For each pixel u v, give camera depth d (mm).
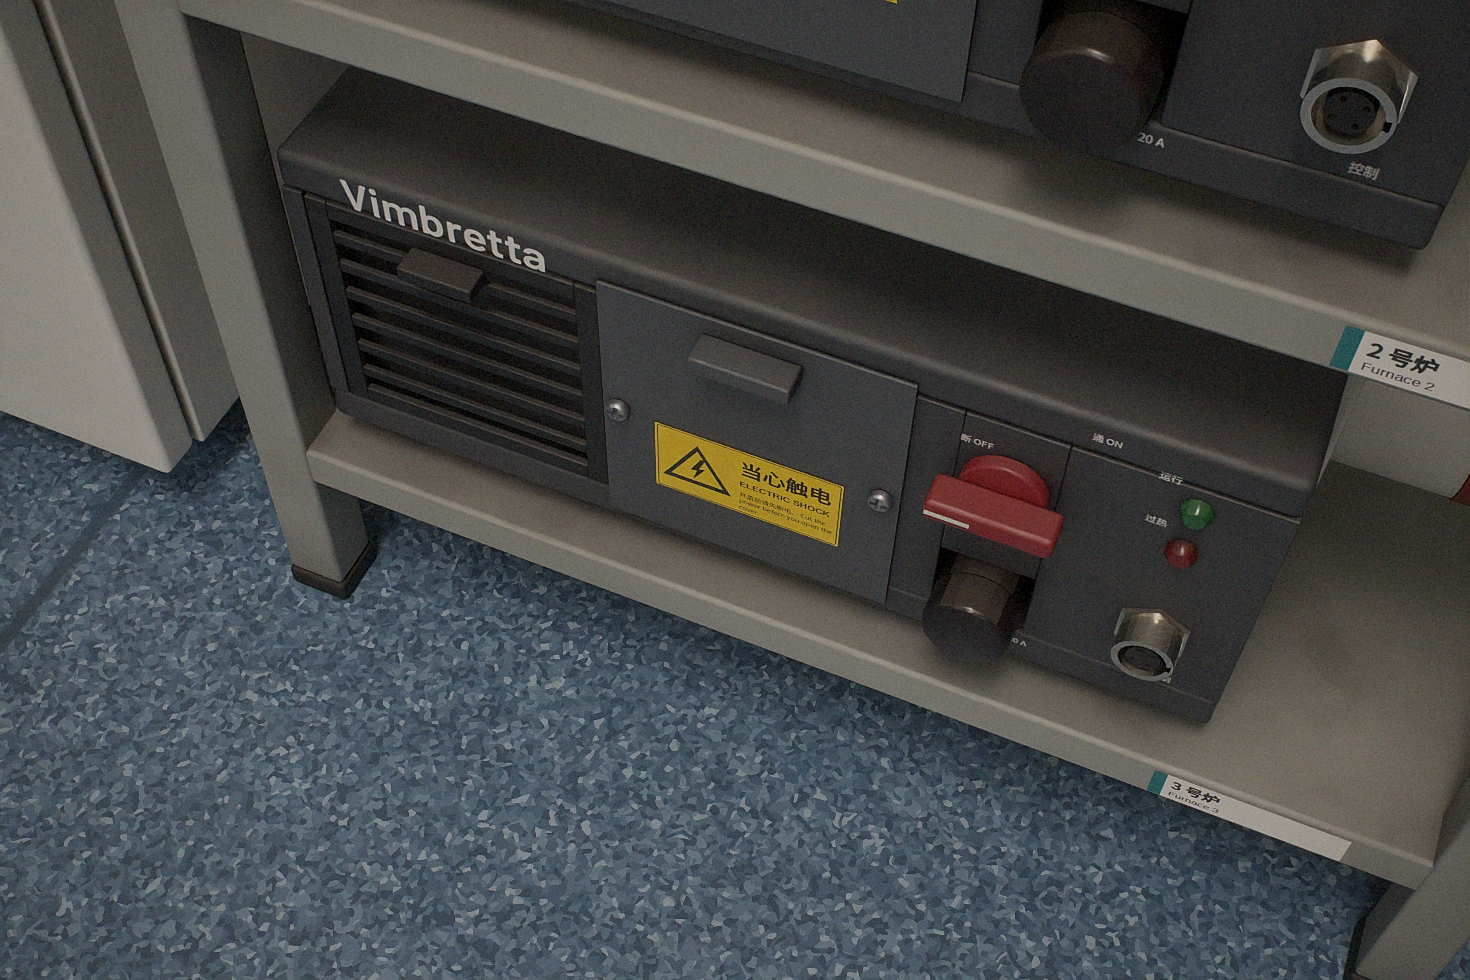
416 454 609
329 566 665
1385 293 386
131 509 704
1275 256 392
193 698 654
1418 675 562
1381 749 546
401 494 604
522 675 661
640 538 589
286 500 639
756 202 499
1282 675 561
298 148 510
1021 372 463
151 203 602
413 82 446
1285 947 602
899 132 414
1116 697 556
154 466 672
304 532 652
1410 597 580
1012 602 518
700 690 659
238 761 638
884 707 656
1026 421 466
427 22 435
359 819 625
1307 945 603
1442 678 562
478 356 547
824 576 555
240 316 559
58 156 551
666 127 422
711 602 576
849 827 626
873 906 609
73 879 610
